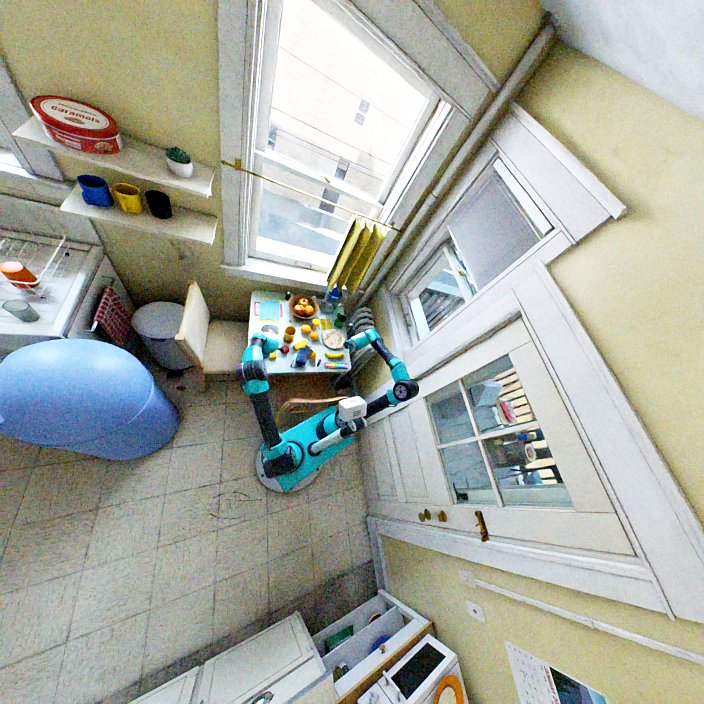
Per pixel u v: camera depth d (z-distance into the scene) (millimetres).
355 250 1563
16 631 948
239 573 1449
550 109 917
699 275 579
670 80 567
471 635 1086
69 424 810
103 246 1155
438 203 1486
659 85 615
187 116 847
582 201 798
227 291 1701
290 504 1782
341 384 2524
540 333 904
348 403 859
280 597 1498
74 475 1257
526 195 992
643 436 624
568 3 670
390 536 1701
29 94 688
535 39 859
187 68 743
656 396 637
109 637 1077
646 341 661
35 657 944
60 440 836
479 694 1024
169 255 1330
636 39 559
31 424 746
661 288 639
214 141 937
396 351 1769
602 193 733
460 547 1158
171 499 1437
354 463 2207
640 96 683
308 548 1710
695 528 531
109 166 759
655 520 605
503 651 947
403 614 1463
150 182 998
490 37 854
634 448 654
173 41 685
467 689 1080
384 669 1079
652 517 610
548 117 923
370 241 1564
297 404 1427
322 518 1853
